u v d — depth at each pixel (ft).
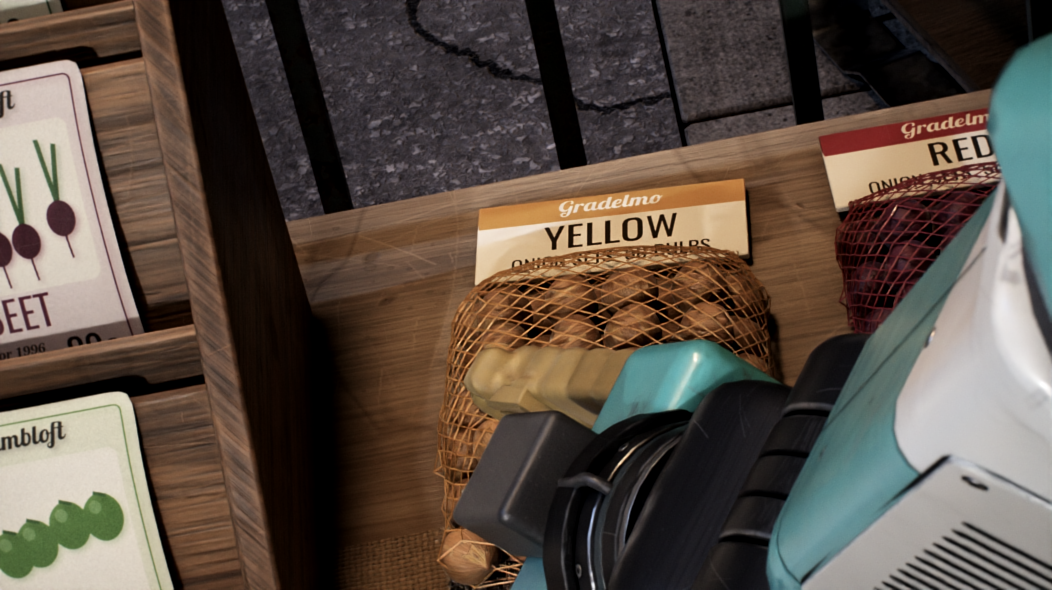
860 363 1.791
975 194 3.803
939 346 1.343
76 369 3.164
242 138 3.481
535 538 2.310
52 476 3.150
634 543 2.150
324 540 3.500
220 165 3.252
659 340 3.435
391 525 3.501
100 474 3.151
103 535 3.173
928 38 7.511
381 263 3.905
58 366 3.159
